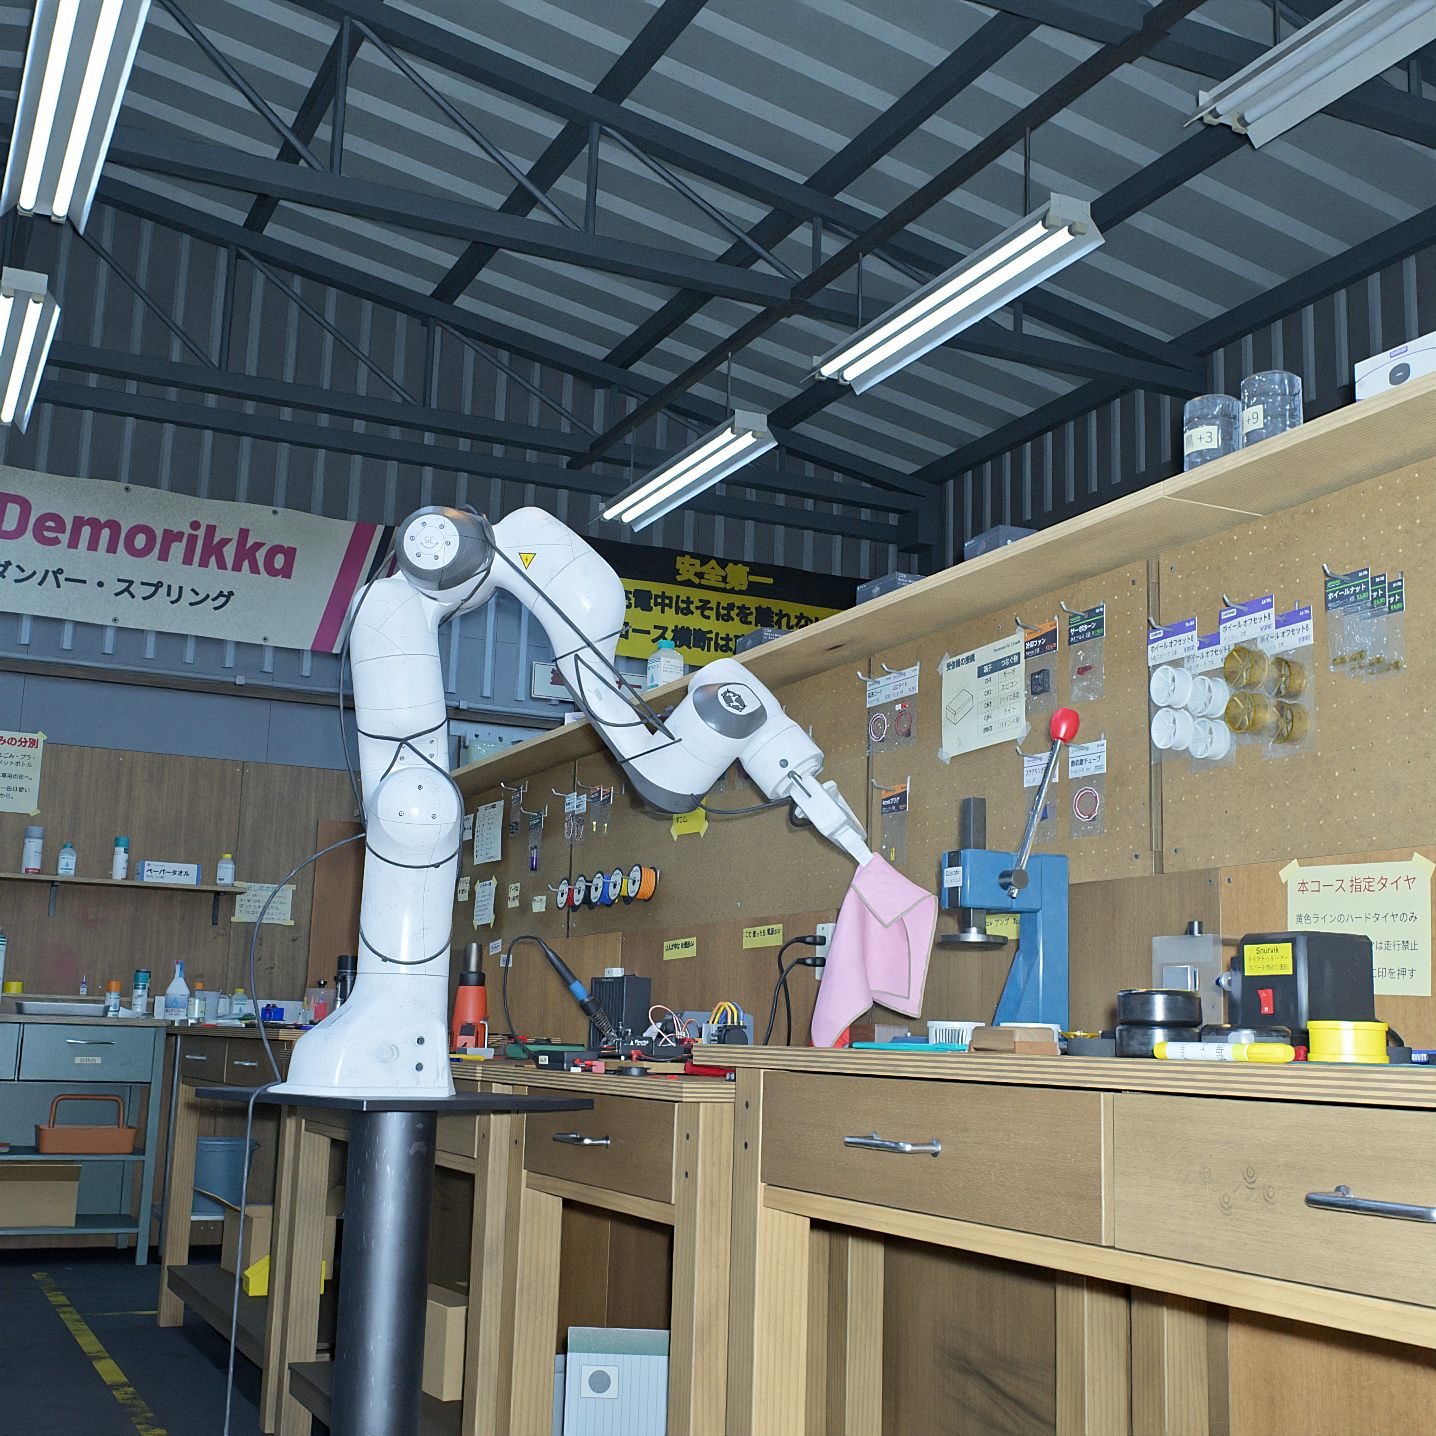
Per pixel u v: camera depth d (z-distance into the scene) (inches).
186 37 234.72
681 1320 75.28
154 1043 243.19
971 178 236.56
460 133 248.38
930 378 292.06
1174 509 82.57
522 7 216.11
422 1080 82.85
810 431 322.22
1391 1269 41.39
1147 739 87.62
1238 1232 46.01
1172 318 262.27
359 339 292.56
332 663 282.72
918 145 231.44
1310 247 234.68
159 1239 240.53
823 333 284.21
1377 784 73.87
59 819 261.91
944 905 75.72
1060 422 289.31
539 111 239.71
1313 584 78.41
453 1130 105.82
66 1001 254.10
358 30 214.32
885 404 303.79
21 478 265.46
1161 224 238.30
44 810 261.21
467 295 296.48
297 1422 137.49
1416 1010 70.80
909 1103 60.85
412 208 210.68
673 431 314.95
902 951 86.09
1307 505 79.25
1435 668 71.72
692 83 224.87
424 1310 82.79
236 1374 165.46
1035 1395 90.29
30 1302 203.84
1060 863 76.80
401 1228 82.04
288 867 275.08
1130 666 89.42
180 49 240.89
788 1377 69.62
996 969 97.24
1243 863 80.59
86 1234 255.25
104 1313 197.77
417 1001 83.67
